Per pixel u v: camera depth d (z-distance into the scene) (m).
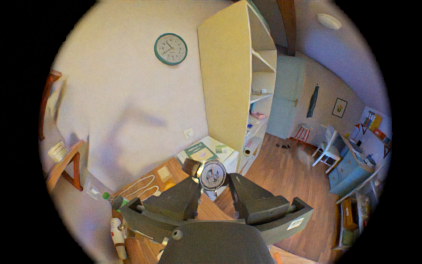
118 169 0.353
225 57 0.392
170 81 0.459
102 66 0.148
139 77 0.321
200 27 0.353
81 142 0.121
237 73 0.401
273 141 1.955
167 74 0.427
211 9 0.325
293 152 1.537
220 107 0.609
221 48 0.373
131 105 0.346
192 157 0.584
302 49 0.739
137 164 0.457
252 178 1.236
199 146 0.683
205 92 0.645
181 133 0.663
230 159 0.572
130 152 0.406
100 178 0.248
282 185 1.020
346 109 0.602
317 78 0.912
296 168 1.197
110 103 0.253
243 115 0.504
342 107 0.672
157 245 0.146
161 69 0.388
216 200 0.906
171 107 0.532
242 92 0.438
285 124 1.801
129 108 0.342
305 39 0.454
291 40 0.566
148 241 0.149
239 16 0.201
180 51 0.392
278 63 1.291
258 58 0.403
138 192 0.352
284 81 1.402
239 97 0.467
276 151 1.656
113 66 0.193
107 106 0.245
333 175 0.644
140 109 0.391
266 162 1.460
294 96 1.388
